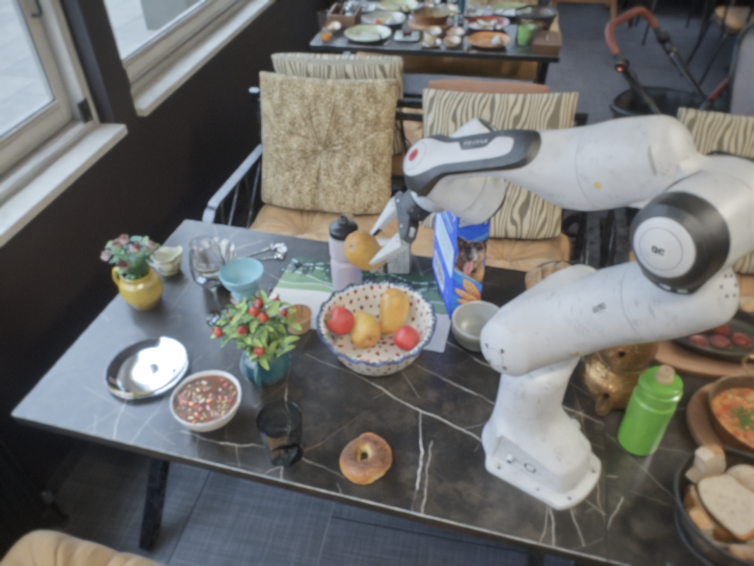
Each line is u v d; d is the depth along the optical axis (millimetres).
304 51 3938
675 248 629
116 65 2020
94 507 1917
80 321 1987
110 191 2067
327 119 2136
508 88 2220
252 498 1927
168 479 1987
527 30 2838
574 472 1076
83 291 1985
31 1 1766
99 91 1987
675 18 5444
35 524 1692
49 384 1338
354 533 1829
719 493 1005
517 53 2817
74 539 1377
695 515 973
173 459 1205
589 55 4801
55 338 1876
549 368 1014
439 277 1538
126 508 1911
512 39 2965
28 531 1667
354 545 1800
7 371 1694
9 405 1716
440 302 1509
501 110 1991
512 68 3594
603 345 851
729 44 4908
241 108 3060
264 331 1207
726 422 1170
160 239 2427
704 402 1228
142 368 1365
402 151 2642
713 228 614
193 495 1940
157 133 2316
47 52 1852
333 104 2119
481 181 957
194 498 1932
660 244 639
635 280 768
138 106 2164
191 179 2625
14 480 1583
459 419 1236
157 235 2401
